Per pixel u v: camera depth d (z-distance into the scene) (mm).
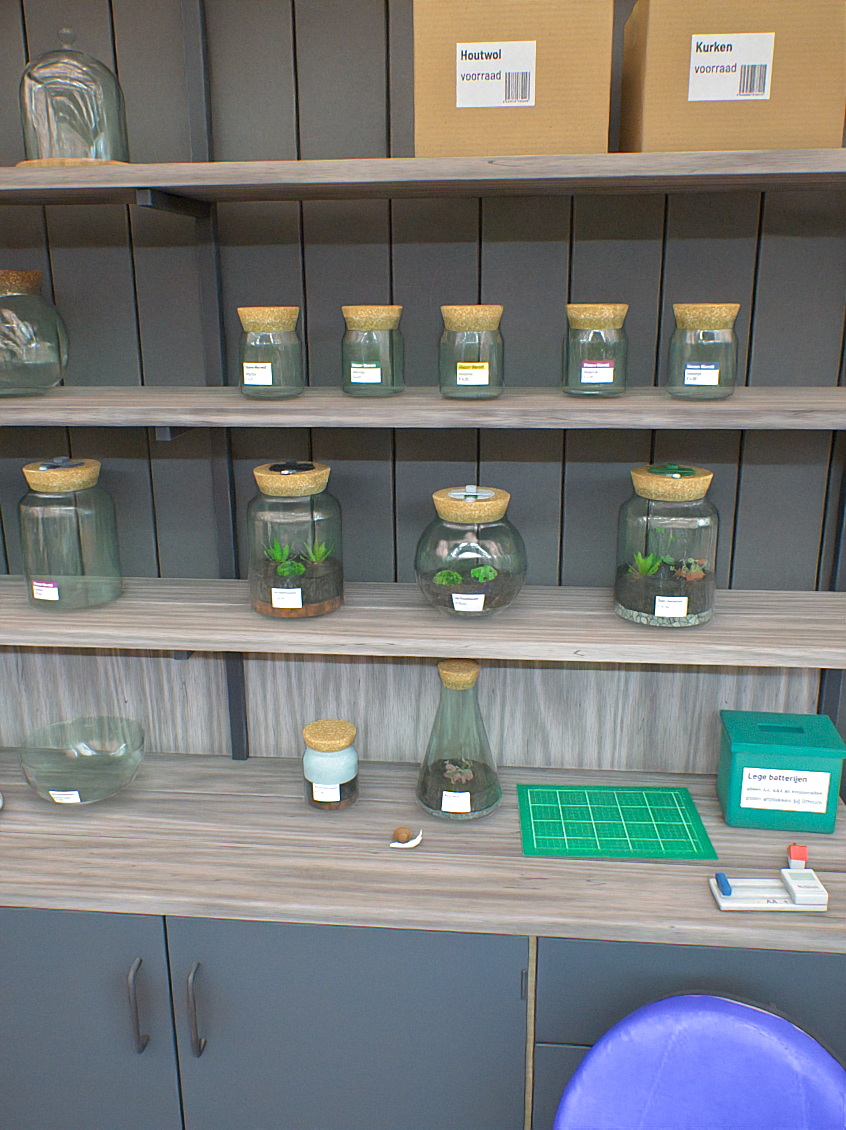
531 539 1687
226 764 1808
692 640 1405
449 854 1517
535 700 1746
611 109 1488
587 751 1763
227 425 1362
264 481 1470
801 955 1340
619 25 1455
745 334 1558
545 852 1515
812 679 1683
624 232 1534
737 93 1209
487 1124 1474
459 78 1236
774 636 1418
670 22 1193
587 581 1696
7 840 1568
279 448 1687
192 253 1610
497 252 1562
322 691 1783
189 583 1697
